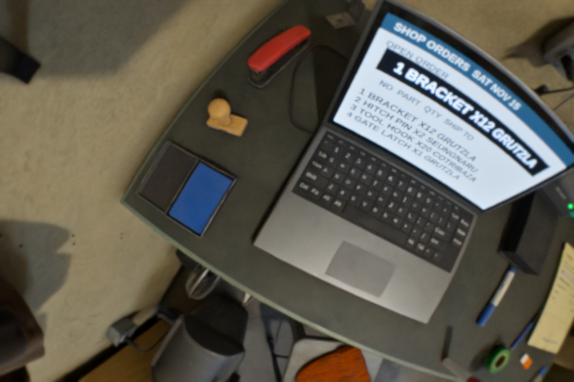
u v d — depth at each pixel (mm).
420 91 241
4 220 172
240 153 384
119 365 582
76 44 169
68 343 385
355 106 309
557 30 195
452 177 320
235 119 375
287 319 1043
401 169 364
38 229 235
